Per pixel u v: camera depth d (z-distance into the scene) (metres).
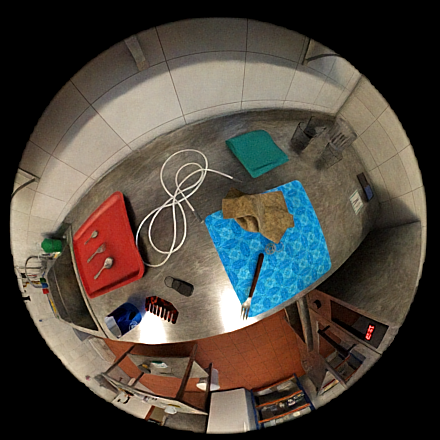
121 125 0.212
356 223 0.321
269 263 0.319
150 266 0.335
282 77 0.181
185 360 0.824
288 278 0.310
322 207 0.336
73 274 0.559
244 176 0.358
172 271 0.331
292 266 0.314
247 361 1.004
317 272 0.306
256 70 0.164
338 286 0.318
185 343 1.082
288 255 0.319
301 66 0.107
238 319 0.305
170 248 0.339
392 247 0.164
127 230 0.346
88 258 0.343
